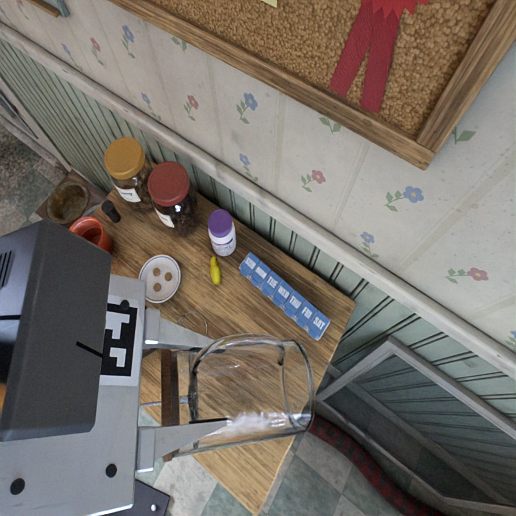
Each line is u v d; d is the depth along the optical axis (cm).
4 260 7.0
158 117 66.6
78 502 15.7
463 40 24.0
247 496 55.3
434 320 52.7
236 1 33.9
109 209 70.8
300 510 120.9
